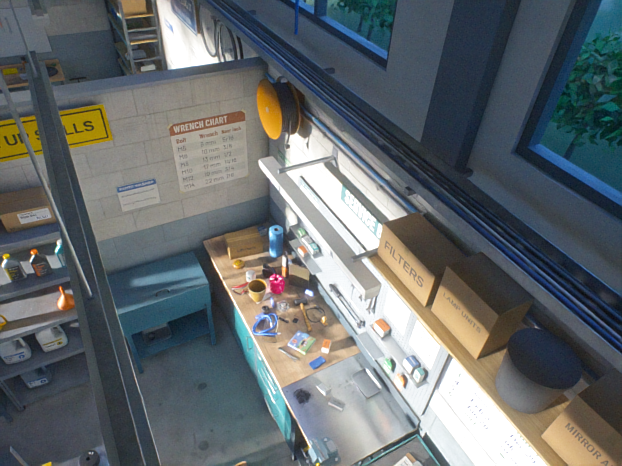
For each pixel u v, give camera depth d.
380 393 3.148
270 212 4.375
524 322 1.875
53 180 1.657
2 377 3.529
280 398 3.408
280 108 2.927
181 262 4.013
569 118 7.228
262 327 3.508
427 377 2.656
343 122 2.210
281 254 4.089
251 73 3.422
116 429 0.961
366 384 3.192
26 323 3.418
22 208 2.923
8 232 2.960
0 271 3.251
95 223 3.570
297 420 2.977
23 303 3.553
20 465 3.531
